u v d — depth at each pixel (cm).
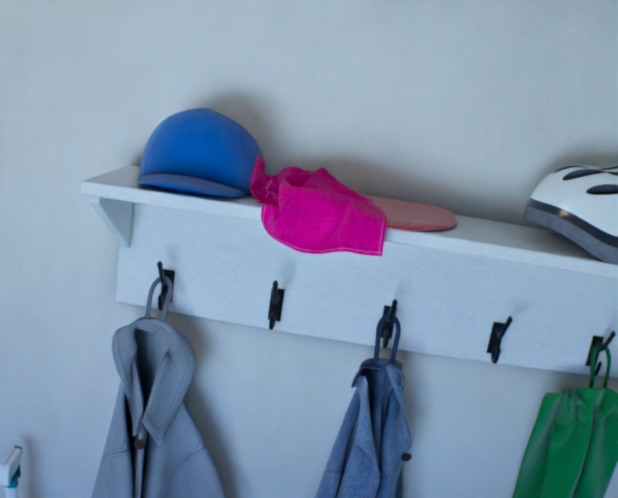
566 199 95.0
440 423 122.5
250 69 113.6
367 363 112.7
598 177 94.4
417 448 123.9
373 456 108.3
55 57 116.3
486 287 114.9
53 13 114.7
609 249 91.8
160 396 112.8
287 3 110.8
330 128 114.2
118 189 96.9
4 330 127.8
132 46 114.6
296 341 122.0
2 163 121.1
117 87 116.3
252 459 127.6
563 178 97.2
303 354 122.3
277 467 127.4
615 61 106.8
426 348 118.0
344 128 114.0
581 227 93.2
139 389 112.6
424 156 113.6
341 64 112.0
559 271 113.0
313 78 112.9
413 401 122.1
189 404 126.5
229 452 127.8
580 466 109.8
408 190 114.9
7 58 117.1
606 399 108.7
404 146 113.6
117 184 97.9
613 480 121.7
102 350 126.2
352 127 113.8
